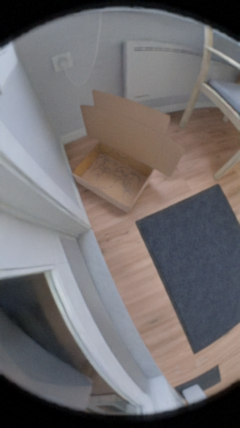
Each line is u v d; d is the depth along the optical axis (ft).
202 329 1.989
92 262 2.376
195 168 2.842
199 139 3.060
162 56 1.585
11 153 0.622
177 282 2.258
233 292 2.150
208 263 2.325
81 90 2.036
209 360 1.746
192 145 3.004
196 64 1.787
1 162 0.551
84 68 1.643
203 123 3.224
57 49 1.108
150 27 1.036
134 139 2.102
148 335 2.033
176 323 2.079
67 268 1.570
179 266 2.329
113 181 2.743
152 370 1.775
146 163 2.450
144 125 1.761
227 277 2.239
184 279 2.268
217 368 1.587
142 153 2.284
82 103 2.308
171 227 2.505
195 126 3.178
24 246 0.955
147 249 2.428
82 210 2.415
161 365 1.815
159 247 2.419
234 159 2.064
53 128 2.537
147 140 1.973
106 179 2.754
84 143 3.016
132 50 1.398
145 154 2.264
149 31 1.135
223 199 2.637
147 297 2.226
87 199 2.674
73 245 2.156
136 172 2.804
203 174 2.807
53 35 0.801
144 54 1.508
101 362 1.008
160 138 1.807
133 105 1.548
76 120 2.624
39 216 1.235
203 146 3.006
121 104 1.623
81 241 2.467
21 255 0.873
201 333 1.966
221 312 2.058
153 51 1.465
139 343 1.981
